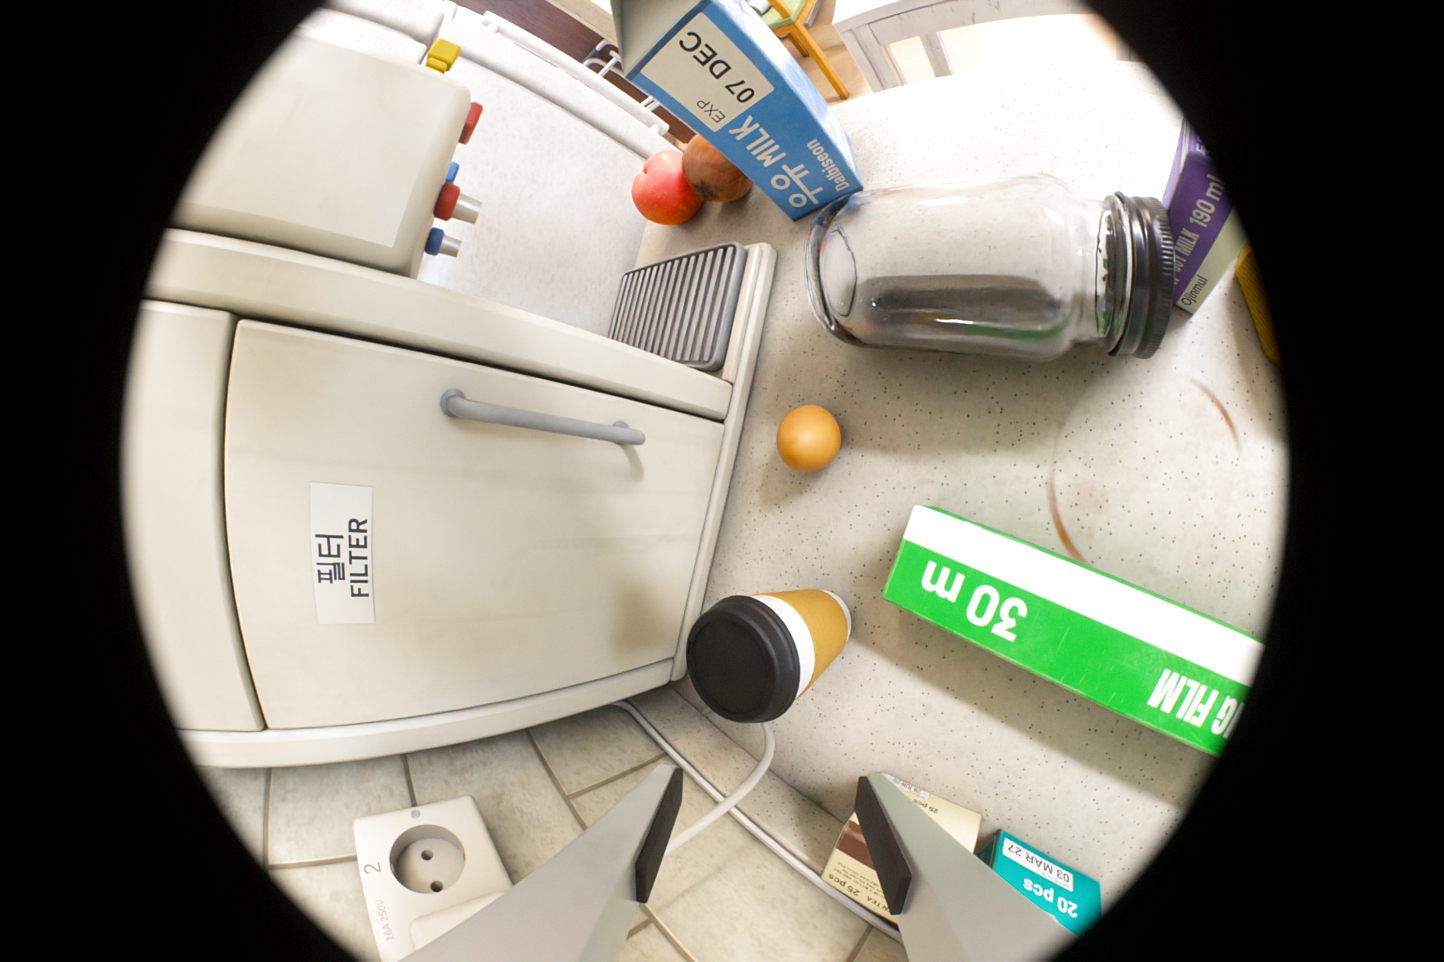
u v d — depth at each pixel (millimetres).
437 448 156
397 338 133
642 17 127
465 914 74
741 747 282
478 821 135
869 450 237
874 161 237
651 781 66
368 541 137
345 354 117
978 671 171
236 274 73
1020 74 145
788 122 190
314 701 118
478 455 171
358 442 128
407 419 143
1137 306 85
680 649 318
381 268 123
